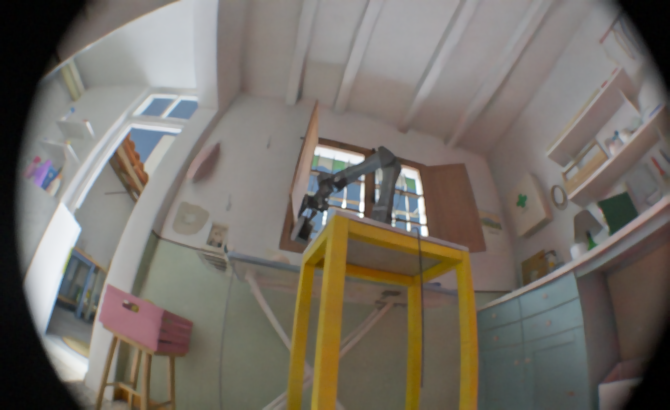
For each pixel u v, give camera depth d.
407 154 2.082
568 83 1.273
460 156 2.335
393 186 0.926
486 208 2.025
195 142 1.433
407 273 0.920
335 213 0.603
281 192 1.535
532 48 1.337
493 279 1.620
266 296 1.174
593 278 0.813
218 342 0.960
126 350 0.711
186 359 0.847
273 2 1.296
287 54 1.703
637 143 0.629
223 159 1.542
